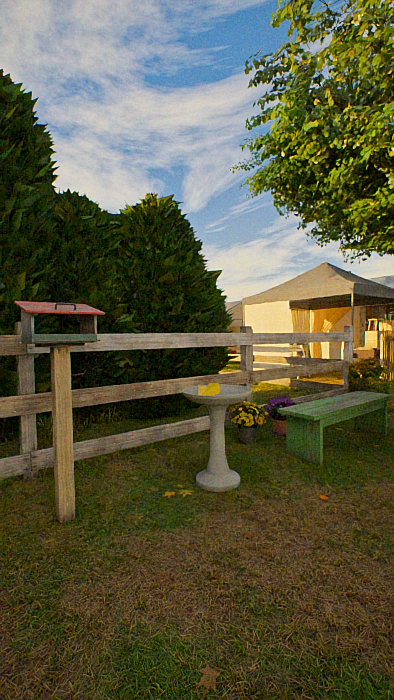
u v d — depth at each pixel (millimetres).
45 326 3490
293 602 1274
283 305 7833
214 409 2291
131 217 4449
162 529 1785
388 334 7249
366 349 7592
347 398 3228
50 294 3470
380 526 1784
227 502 2032
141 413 4147
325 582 1385
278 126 6222
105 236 4060
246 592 1330
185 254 4121
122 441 2860
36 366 3421
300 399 4429
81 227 3732
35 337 1685
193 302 4164
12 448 3136
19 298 3057
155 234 4184
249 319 8713
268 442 3211
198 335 3344
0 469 2301
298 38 5852
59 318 3582
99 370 3725
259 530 1760
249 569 1471
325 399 3194
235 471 2524
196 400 2185
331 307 10161
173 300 4104
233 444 3162
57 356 1834
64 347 1856
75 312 1762
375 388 4511
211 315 4207
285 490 2217
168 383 3136
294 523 1829
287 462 2697
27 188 3223
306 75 6736
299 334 4382
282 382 6426
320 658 1061
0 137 3070
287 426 2865
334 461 2651
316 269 8505
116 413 4092
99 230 3858
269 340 4015
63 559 1551
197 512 1959
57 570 1475
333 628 1172
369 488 2210
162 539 1701
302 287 7798
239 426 3281
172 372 4118
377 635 1123
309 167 7577
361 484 2290
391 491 2180
